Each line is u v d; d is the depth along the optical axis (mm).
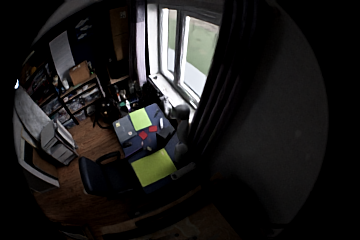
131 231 573
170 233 630
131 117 1675
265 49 386
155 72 1934
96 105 2750
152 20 1211
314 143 238
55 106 1726
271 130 547
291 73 309
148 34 1360
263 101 544
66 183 1571
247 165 833
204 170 1568
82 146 2115
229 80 545
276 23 228
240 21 308
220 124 733
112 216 1413
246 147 794
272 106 496
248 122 706
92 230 1104
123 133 1511
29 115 995
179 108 826
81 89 2000
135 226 686
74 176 1713
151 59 1706
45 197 1089
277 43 301
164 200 1504
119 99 2342
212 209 749
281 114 452
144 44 1431
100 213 1398
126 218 1436
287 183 441
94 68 2171
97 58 2132
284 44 266
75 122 2320
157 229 687
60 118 1922
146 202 1651
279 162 520
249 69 435
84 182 903
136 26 1162
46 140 1185
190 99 1530
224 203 618
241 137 813
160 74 1955
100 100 2203
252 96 604
